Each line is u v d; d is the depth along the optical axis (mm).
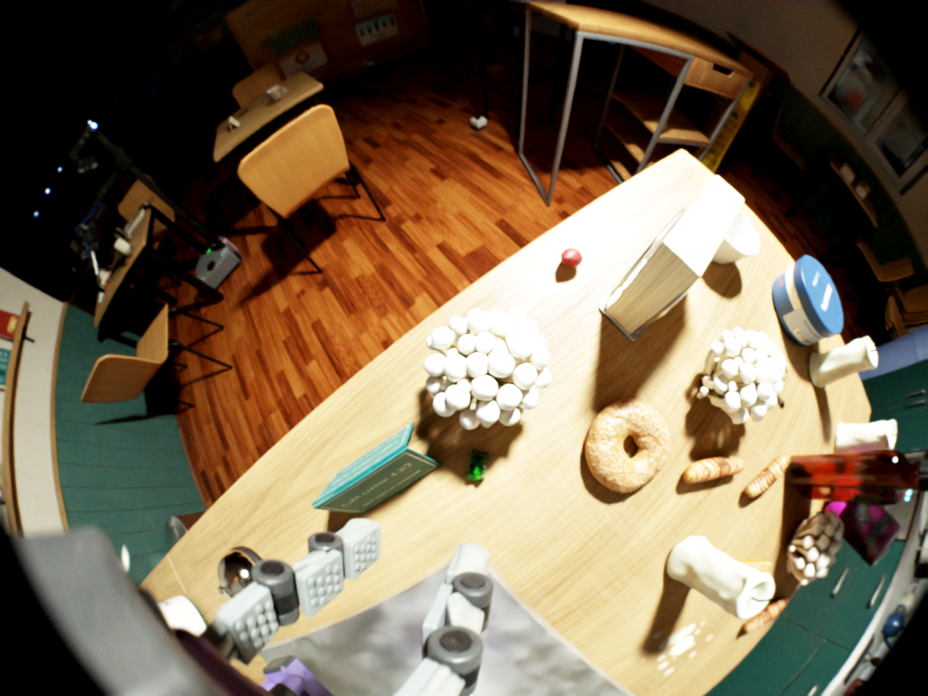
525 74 1007
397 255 1400
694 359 266
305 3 1076
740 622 164
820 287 208
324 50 1703
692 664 156
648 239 310
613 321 280
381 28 1809
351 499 208
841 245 1004
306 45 1527
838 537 113
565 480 244
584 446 252
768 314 274
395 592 212
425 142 1668
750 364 204
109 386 561
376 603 205
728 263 297
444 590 65
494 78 1953
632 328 262
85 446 449
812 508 192
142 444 852
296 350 1292
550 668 171
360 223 1484
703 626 175
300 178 844
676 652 168
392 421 268
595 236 313
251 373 1275
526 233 1395
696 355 267
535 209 1438
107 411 679
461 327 219
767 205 1452
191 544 226
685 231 165
